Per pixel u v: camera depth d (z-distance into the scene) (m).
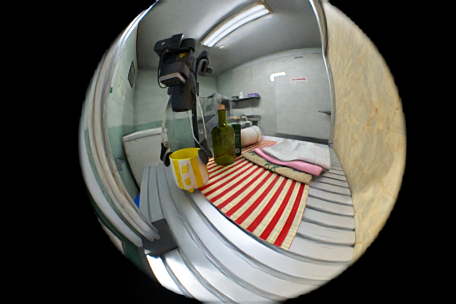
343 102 0.242
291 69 1.248
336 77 0.266
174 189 0.183
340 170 0.213
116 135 0.408
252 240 0.088
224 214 0.147
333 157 0.317
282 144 0.426
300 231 0.087
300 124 1.428
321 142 1.238
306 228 0.088
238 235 0.097
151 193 0.146
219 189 0.201
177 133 2.058
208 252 0.070
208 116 2.248
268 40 1.009
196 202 0.157
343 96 0.230
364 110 0.092
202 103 2.451
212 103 2.134
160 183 0.192
